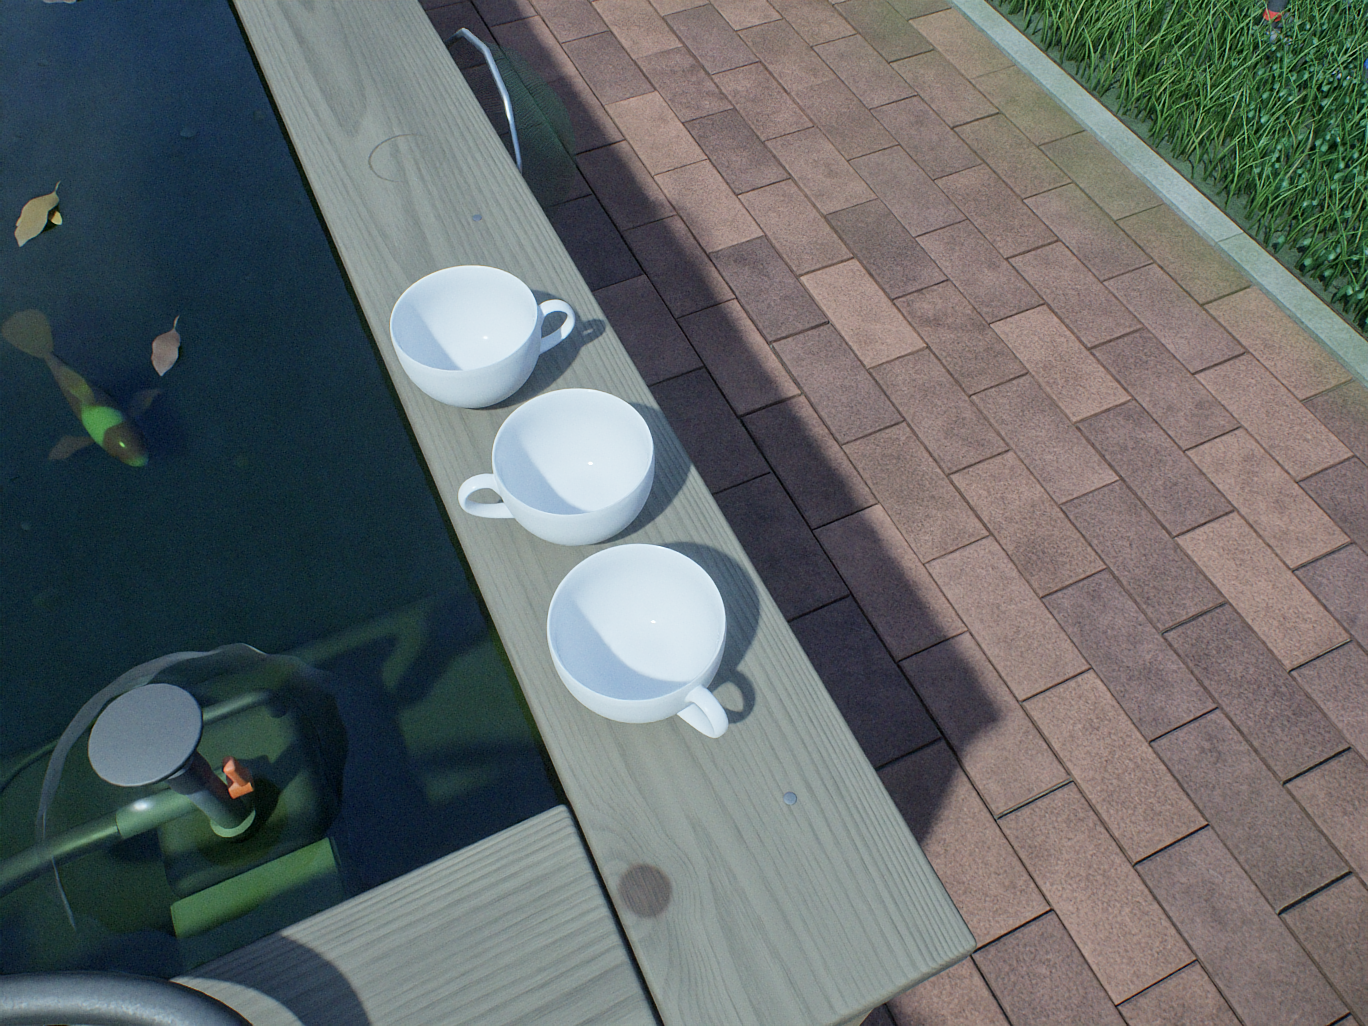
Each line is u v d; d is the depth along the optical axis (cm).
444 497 73.7
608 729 64.0
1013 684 126.7
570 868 59.4
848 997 55.7
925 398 151.3
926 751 121.9
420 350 77.9
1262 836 116.6
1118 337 158.9
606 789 61.9
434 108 97.8
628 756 63.0
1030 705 125.1
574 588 63.4
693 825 60.7
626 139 185.0
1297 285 164.2
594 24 203.3
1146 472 144.2
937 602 132.9
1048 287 163.8
